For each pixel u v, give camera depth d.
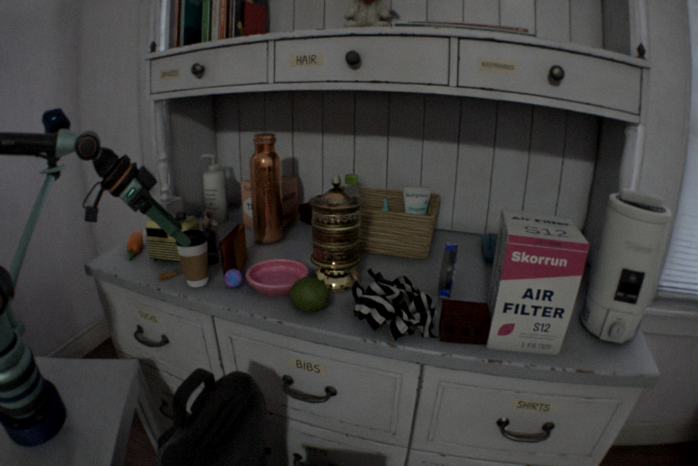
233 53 0.807
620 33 0.648
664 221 0.486
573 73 0.612
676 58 0.781
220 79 0.838
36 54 1.228
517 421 0.606
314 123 1.115
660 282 1.049
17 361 0.485
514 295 0.553
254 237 0.993
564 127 0.902
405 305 0.716
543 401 0.577
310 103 1.098
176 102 1.020
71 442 0.524
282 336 0.696
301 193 1.204
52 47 1.308
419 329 0.623
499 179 1.007
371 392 0.678
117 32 1.361
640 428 1.204
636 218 0.503
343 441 0.751
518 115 0.934
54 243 1.569
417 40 0.686
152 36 1.301
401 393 0.658
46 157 0.483
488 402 0.610
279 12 1.026
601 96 0.607
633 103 0.587
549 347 0.565
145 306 0.804
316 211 0.729
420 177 1.075
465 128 0.991
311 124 1.119
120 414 0.628
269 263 0.823
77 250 1.726
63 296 1.643
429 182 1.071
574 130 0.895
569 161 0.927
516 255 0.532
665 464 1.070
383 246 0.922
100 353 1.819
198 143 1.153
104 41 1.398
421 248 0.899
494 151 0.987
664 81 0.825
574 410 0.564
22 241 0.651
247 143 1.204
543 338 0.563
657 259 0.511
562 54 0.607
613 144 0.758
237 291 0.755
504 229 0.572
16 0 0.985
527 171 0.980
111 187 0.551
